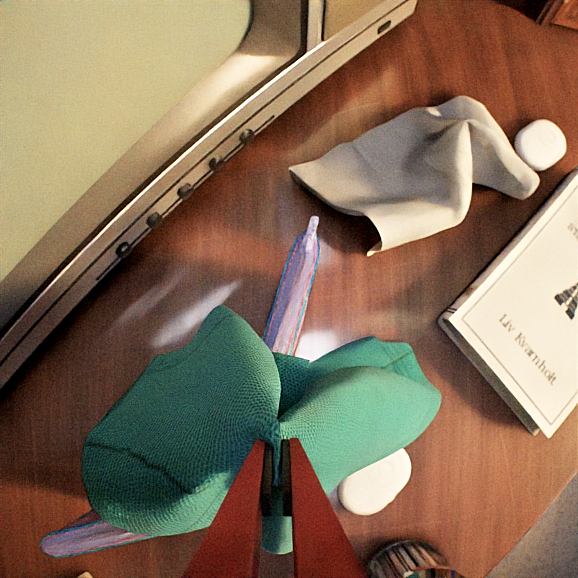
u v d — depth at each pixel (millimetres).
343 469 222
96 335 386
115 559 351
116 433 174
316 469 162
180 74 267
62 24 163
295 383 245
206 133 313
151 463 152
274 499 202
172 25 223
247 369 157
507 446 364
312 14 283
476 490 358
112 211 299
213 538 73
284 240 398
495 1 447
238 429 132
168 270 394
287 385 246
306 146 413
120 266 396
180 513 149
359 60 429
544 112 420
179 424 157
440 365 378
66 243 288
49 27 158
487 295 358
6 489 361
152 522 152
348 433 189
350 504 347
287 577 348
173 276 393
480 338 352
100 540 243
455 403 372
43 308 309
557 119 418
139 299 390
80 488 362
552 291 358
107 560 351
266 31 290
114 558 351
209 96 298
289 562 351
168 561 351
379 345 368
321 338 383
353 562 66
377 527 355
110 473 159
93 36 183
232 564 65
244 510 85
